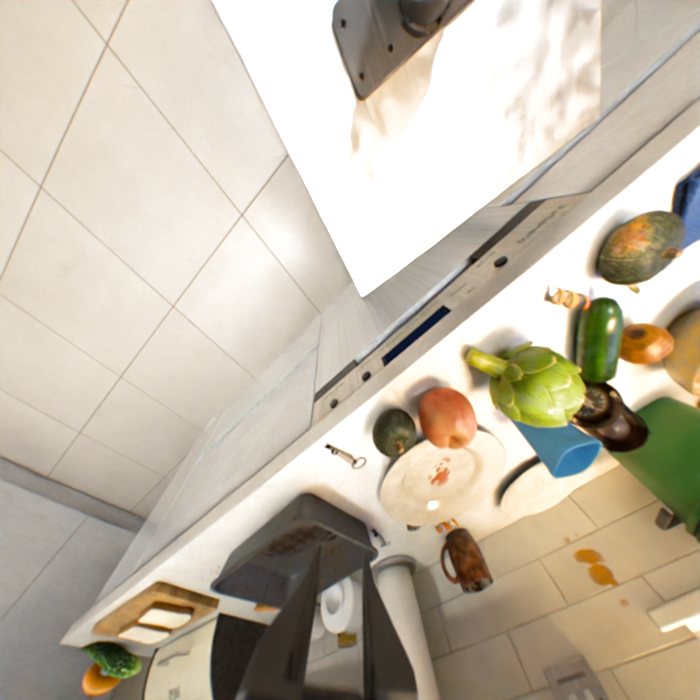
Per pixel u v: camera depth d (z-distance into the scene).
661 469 0.350
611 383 0.370
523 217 0.374
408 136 0.264
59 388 1.216
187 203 0.919
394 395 0.326
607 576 0.415
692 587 0.352
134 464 1.522
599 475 0.506
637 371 0.365
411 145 0.268
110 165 0.840
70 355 1.142
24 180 0.829
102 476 1.541
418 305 0.454
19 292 0.990
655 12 0.520
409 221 0.304
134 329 1.120
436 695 0.406
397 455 0.312
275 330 1.205
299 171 0.267
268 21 0.213
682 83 0.301
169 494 0.900
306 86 0.236
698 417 0.351
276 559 0.502
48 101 0.748
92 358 1.162
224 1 0.204
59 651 1.170
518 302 0.281
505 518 0.544
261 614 0.647
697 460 0.326
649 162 0.234
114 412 1.321
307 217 0.989
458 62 0.240
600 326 0.269
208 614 0.565
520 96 0.258
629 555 0.413
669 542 0.392
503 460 0.395
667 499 0.355
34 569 1.243
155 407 1.337
